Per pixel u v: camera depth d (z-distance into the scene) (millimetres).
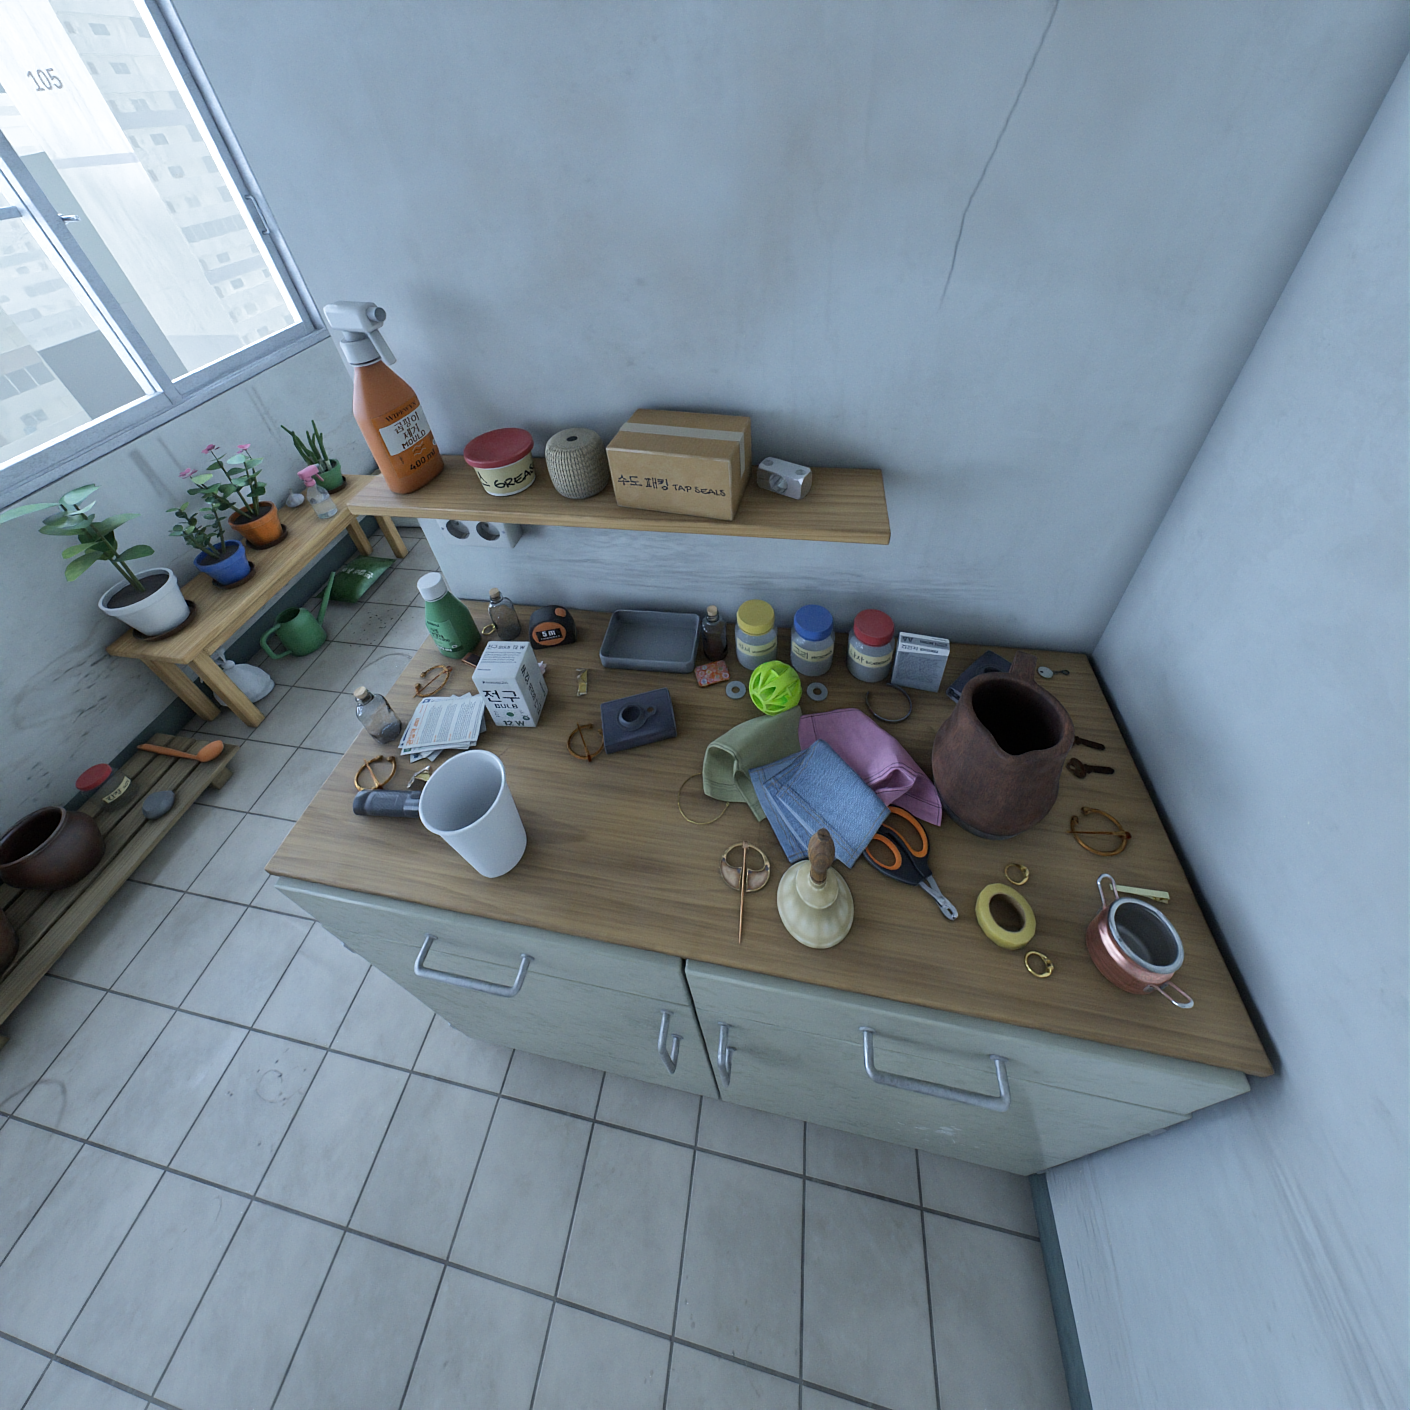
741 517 659
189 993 1286
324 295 719
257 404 2067
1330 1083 453
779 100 515
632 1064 976
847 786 684
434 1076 1144
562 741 793
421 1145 1069
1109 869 619
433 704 840
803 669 841
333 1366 887
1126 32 449
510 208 614
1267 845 523
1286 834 503
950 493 728
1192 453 641
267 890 1447
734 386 693
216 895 1447
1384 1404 403
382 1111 1110
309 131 604
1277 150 475
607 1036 865
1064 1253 852
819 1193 987
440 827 617
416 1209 1007
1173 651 666
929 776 715
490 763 643
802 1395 837
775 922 604
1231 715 573
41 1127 1128
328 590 2170
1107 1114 618
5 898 1416
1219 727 588
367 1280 950
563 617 906
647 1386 852
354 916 696
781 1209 976
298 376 2228
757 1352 868
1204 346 573
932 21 465
